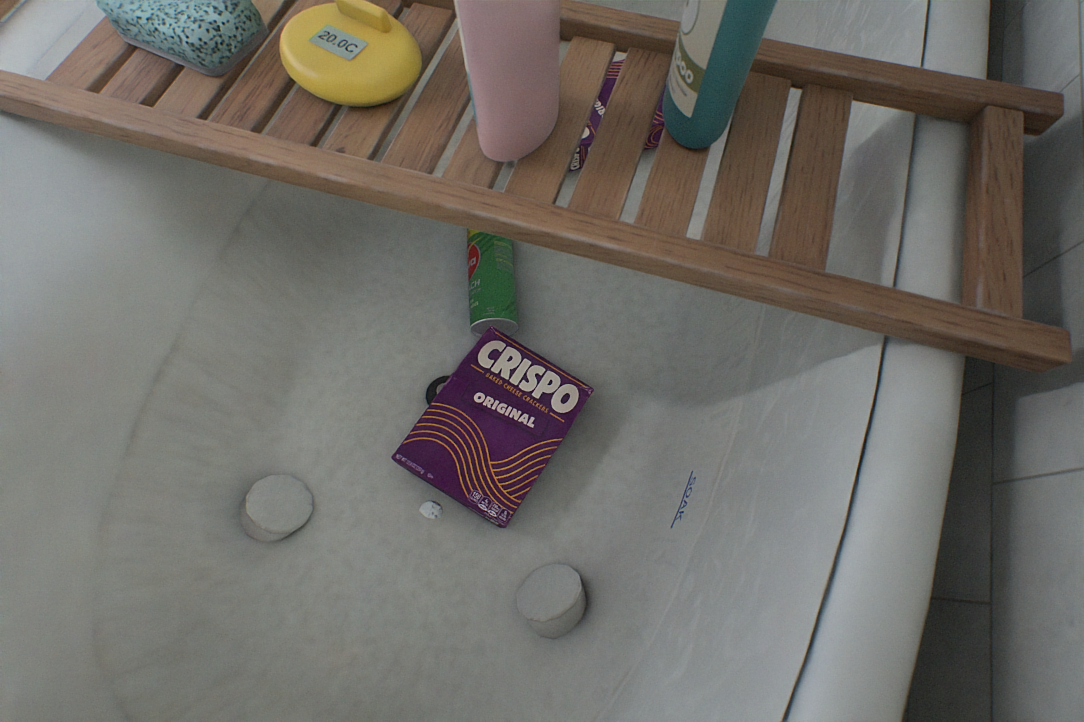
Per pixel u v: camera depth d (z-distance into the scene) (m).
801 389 0.434
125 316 0.549
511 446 0.683
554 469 0.743
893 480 0.302
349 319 0.826
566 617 0.622
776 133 0.382
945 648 0.362
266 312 0.737
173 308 0.602
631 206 0.911
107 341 0.534
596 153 0.375
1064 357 0.303
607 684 0.504
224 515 0.669
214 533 0.652
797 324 0.501
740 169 0.370
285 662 0.605
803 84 0.403
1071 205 0.371
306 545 0.698
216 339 0.666
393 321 0.830
